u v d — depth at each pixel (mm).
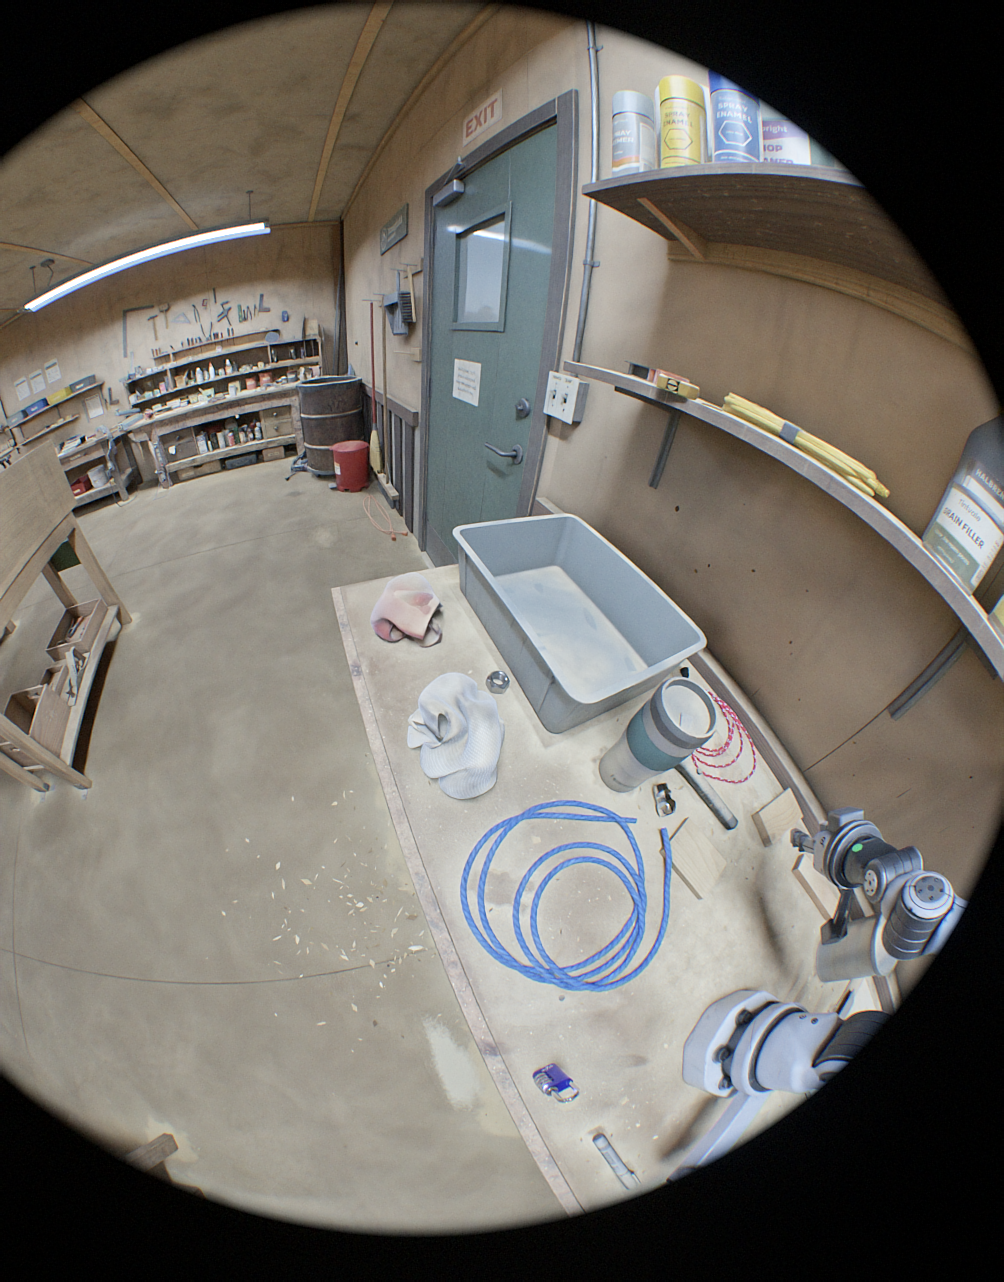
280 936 790
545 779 424
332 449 2738
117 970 537
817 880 211
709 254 245
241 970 678
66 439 2743
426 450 1812
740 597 461
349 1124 296
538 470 947
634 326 480
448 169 670
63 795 973
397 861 1016
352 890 935
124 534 2615
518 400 951
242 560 2234
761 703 434
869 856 83
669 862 306
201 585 2043
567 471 846
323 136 767
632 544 700
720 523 471
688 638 461
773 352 258
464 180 650
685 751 287
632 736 344
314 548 2325
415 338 1532
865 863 82
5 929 410
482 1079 440
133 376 2548
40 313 1524
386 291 1721
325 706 1461
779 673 395
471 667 561
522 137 352
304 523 2577
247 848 1002
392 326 1647
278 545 2359
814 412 239
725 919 239
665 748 298
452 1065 486
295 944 778
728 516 451
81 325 1952
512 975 247
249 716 1402
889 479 159
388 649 586
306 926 829
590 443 734
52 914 583
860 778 224
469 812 395
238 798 1136
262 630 1772
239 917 816
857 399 165
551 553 731
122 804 1025
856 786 228
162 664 1573
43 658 1519
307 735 1357
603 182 198
